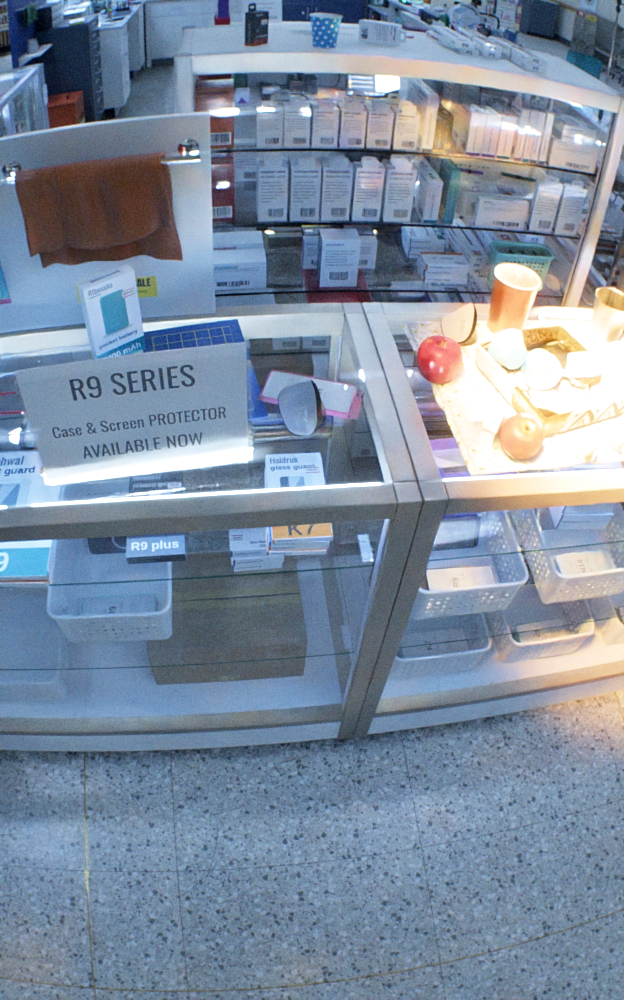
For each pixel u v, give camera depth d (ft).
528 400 3.376
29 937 4.181
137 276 3.779
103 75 14.643
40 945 4.149
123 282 3.404
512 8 17.918
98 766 5.252
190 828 4.959
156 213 3.272
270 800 5.152
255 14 4.039
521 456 3.238
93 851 4.757
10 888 4.444
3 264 3.554
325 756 5.420
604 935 4.239
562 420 3.336
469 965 4.190
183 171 3.299
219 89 4.420
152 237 3.442
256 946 4.326
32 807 4.948
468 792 5.204
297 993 4.065
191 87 4.219
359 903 4.584
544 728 5.575
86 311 3.397
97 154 3.136
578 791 5.160
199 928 4.402
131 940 4.284
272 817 5.056
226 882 4.674
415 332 3.982
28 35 11.661
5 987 3.831
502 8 17.951
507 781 5.258
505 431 3.230
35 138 2.987
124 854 4.767
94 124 2.998
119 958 4.168
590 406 3.366
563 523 3.820
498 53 4.552
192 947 4.290
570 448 3.401
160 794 5.135
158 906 4.500
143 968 4.132
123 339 3.659
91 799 5.054
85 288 3.286
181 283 3.860
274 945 4.338
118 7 16.745
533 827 4.969
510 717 5.655
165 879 4.657
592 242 5.527
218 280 5.830
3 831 4.770
